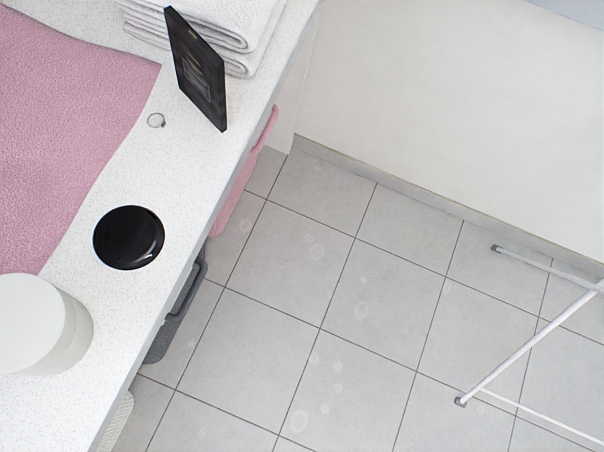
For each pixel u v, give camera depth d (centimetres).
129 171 58.1
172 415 133.8
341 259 152.9
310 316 146.3
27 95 59.1
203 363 138.7
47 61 60.6
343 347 144.7
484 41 98.1
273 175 158.9
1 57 60.1
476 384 136.1
